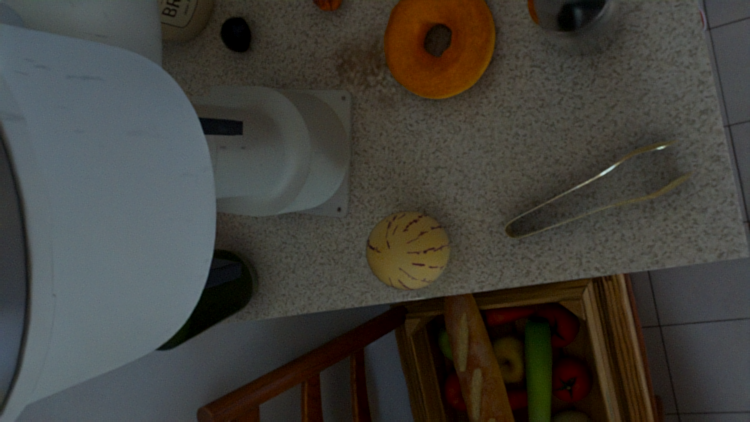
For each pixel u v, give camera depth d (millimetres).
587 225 494
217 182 451
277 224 633
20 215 77
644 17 457
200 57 653
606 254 490
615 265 488
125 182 107
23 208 77
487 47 485
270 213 542
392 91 557
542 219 509
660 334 1273
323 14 580
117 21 349
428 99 542
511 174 517
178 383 685
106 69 112
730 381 1225
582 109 485
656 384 1289
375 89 564
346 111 574
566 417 874
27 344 81
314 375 811
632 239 480
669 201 465
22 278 77
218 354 750
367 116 571
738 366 1215
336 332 1008
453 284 552
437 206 550
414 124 551
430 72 500
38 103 94
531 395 860
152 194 112
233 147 454
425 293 566
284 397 852
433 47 534
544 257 512
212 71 648
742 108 1160
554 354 914
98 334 109
